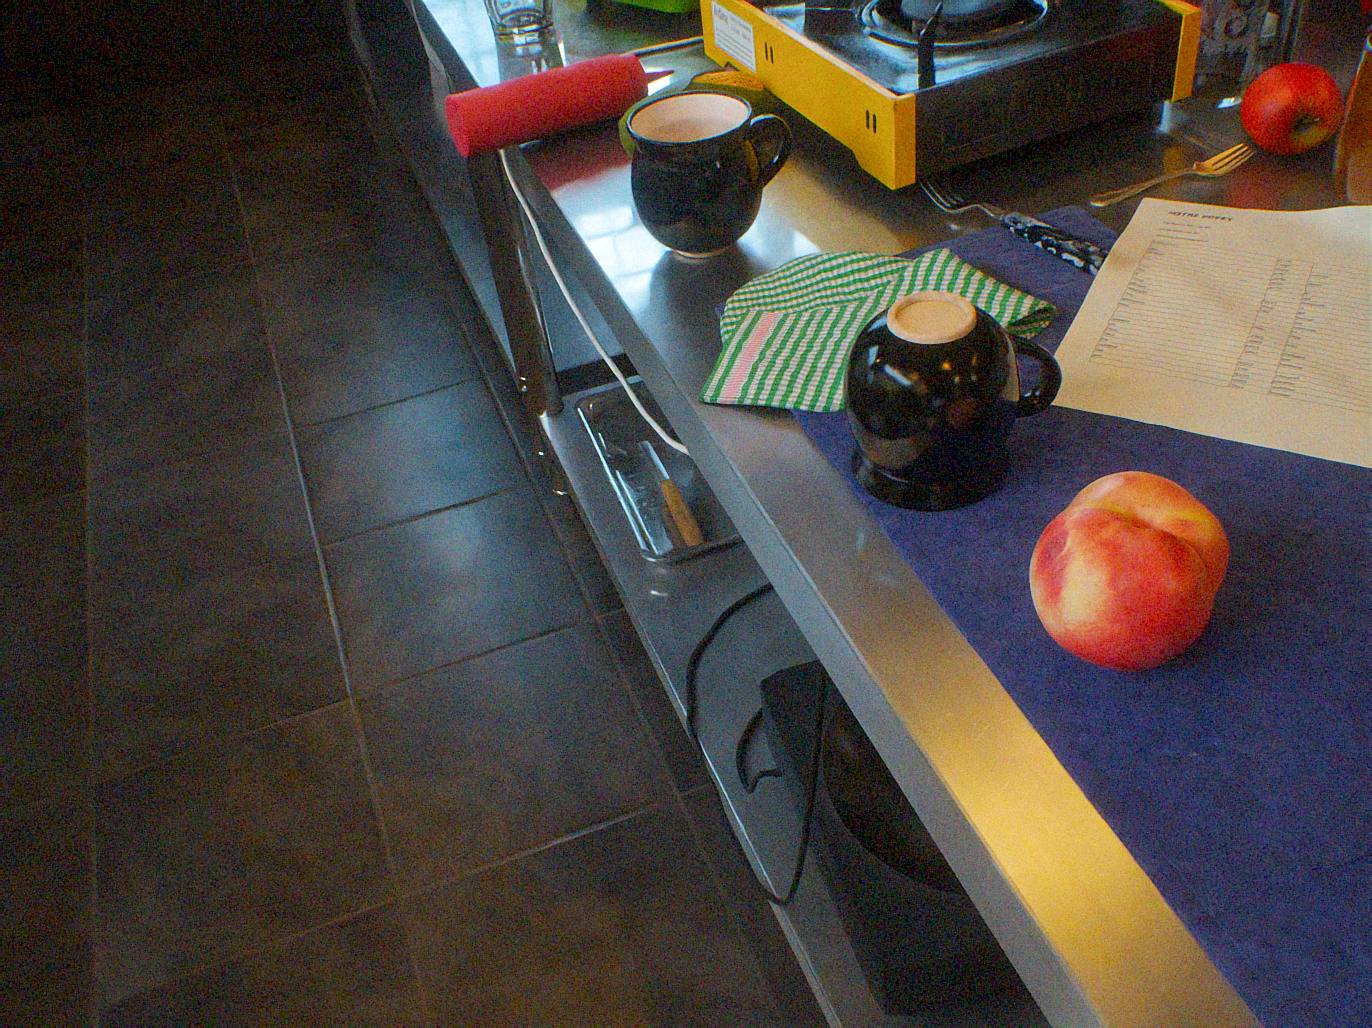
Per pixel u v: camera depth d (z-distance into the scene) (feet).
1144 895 1.770
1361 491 2.306
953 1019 3.747
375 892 5.072
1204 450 2.435
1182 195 3.187
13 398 8.106
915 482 2.361
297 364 8.060
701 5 3.918
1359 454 2.378
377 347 8.113
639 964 4.720
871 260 2.967
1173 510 1.965
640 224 3.364
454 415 7.467
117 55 10.708
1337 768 1.875
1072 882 1.796
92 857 5.344
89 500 7.213
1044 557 1.969
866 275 2.947
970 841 1.903
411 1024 4.635
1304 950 1.672
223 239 9.459
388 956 4.852
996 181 3.340
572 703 5.708
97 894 5.202
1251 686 2.003
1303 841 1.791
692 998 4.599
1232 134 3.399
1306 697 1.976
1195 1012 1.639
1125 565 1.883
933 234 3.170
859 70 3.252
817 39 3.444
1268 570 2.185
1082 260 2.919
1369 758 1.882
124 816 5.490
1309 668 2.018
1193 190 3.200
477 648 6.026
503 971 4.756
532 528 6.635
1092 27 3.327
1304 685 1.994
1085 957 1.711
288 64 11.186
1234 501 2.321
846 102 3.291
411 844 5.227
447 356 7.950
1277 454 2.405
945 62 3.257
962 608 2.192
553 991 4.675
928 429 2.247
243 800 5.488
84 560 6.818
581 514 5.771
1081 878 1.799
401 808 5.369
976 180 3.355
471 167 5.762
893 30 3.443
